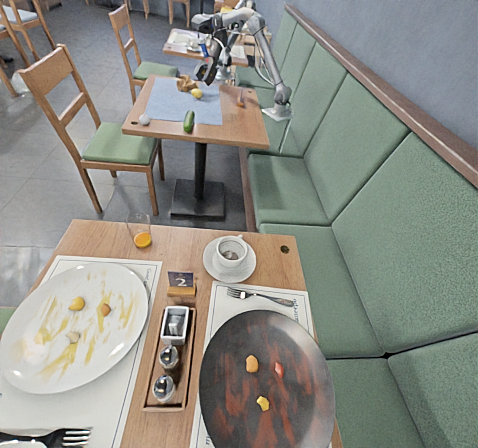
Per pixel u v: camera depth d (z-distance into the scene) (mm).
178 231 733
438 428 677
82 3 5190
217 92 1482
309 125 1617
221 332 522
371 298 930
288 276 688
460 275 657
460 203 678
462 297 648
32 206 1598
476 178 638
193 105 1312
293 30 2155
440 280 702
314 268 1067
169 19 5699
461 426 630
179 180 1954
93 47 3692
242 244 667
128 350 483
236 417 446
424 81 918
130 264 636
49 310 525
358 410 742
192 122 1135
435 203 741
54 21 4121
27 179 1747
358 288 1003
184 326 544
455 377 647
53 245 1436
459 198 682
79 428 423
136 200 1777
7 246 1391
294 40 2092
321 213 1319
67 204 1653
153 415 446
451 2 854
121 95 2835
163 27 5150
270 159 1597
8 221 1499
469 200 659
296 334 549
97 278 583
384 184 938
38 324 504
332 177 1284
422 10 961
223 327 528
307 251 1126
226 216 1811
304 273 1042
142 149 1439
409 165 843
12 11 2634
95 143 1406
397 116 905
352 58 1313
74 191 1741
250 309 605
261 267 694
